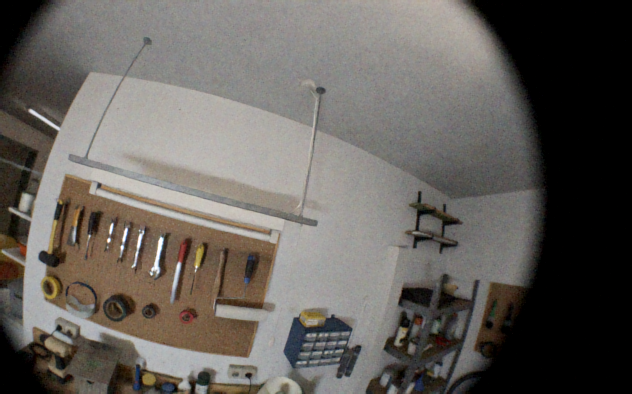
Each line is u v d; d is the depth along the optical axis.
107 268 0.755
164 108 0.906
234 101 0.996
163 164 0.878
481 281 0.936
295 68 0.678
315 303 0.968
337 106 0.836
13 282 0.641
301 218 0.648
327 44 0.526
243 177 0.959
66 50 0.623
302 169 1.037
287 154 1.027
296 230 0.990
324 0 0.377
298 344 0.794
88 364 0.475
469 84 0.415
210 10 0.472
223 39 0.595
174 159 0.893
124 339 0.719
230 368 0.788
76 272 0.690
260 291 0.889
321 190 1.049
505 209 0.881
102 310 0.698
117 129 0.838
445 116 0.609
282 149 1.024
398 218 1.173
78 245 0.711
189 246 0.843
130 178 0.532
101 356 0.542
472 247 1.100
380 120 0.824
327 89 0.746
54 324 0.622
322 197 1.045
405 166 1.170
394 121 0.790
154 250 0.803
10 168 2.270
